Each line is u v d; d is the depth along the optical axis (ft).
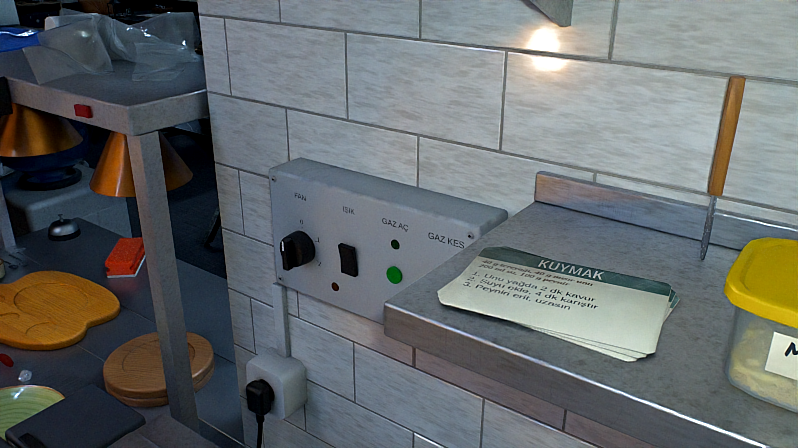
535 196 2.251
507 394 2.635
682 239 1.991
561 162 2.189
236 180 3.195
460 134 2.382
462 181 2.440
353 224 2.569
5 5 4.860
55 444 3.258
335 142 2.746
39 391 4.125
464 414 2.808
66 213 7.038
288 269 2.719
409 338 1.646
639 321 1.563
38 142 4.265
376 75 2.514
